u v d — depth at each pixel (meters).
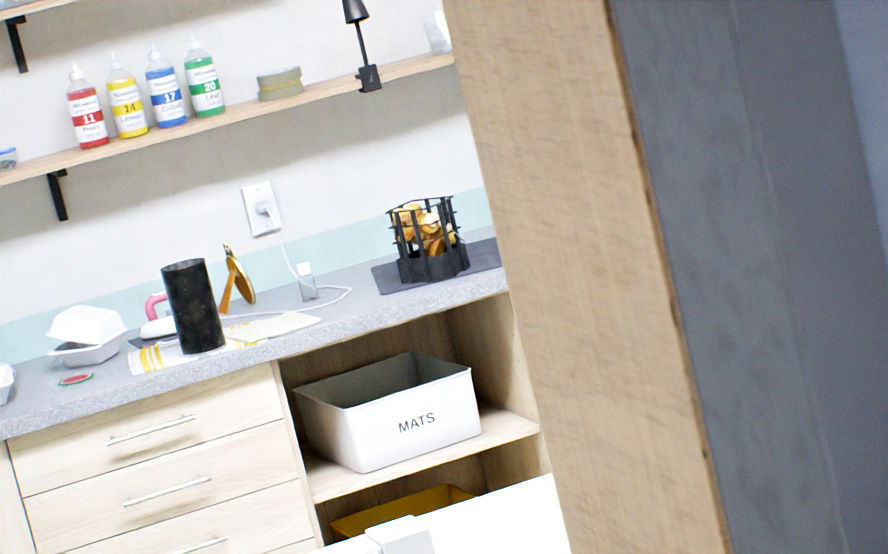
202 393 5.403
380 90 6.054
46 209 5.817
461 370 5.755
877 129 1.330
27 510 5.305
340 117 6.028
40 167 5.593
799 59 1.302
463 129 6.136
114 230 5.875
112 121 5.845
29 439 5.289
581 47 1.538
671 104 1.395
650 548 1.689
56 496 5.322
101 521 5.361
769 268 1.335
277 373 5.476
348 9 5.755
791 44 1.299
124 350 5.679
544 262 1.734
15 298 5.816
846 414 1.334
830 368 1.328
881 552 1.351
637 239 1.540
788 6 1.296
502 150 1.753
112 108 5.726
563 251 1.686
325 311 5.586
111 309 5.894
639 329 1.584
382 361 5.999
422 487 6.179
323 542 6.109
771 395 1.381
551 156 1.654
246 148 5.959
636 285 1.566
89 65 5.812
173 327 5.692
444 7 1.789
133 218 5.887
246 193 5.955
